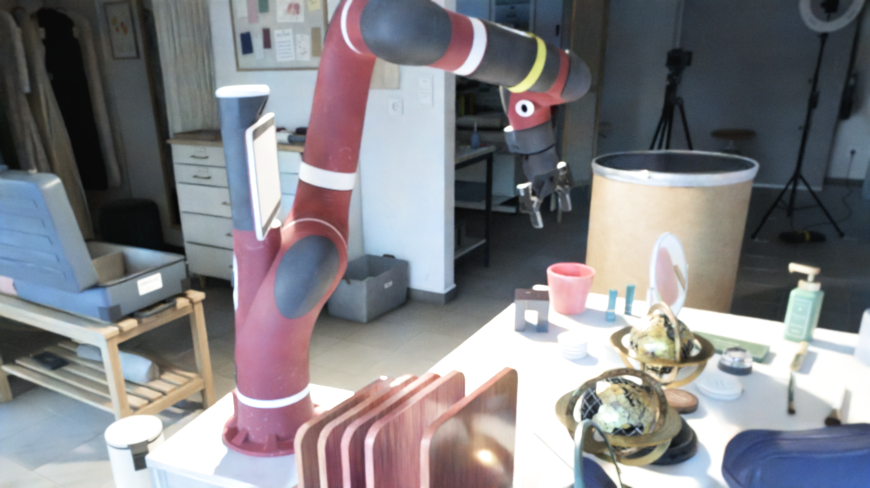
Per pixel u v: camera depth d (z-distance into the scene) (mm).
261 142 1064
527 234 5119
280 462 1196
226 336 3532
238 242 1136
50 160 4628
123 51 4569
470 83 7823
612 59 6924
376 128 3690
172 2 3862
